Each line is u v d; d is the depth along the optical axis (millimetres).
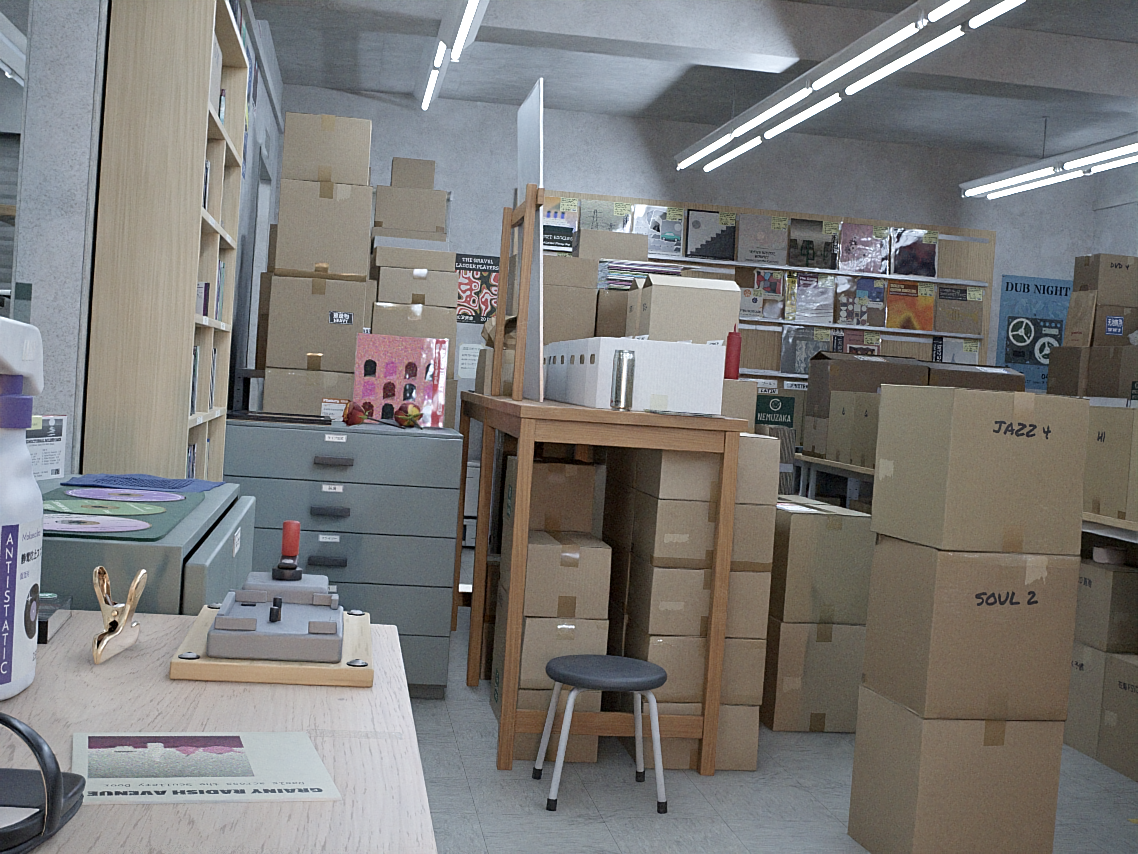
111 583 1121
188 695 849
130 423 2803
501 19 5879
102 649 912
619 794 3708
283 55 7847
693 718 3940
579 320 5989
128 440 2804
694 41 6000
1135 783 4149
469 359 8892
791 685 4526
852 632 4552
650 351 4057
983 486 3134
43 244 2697
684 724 3937
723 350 4088
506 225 5061
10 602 796
